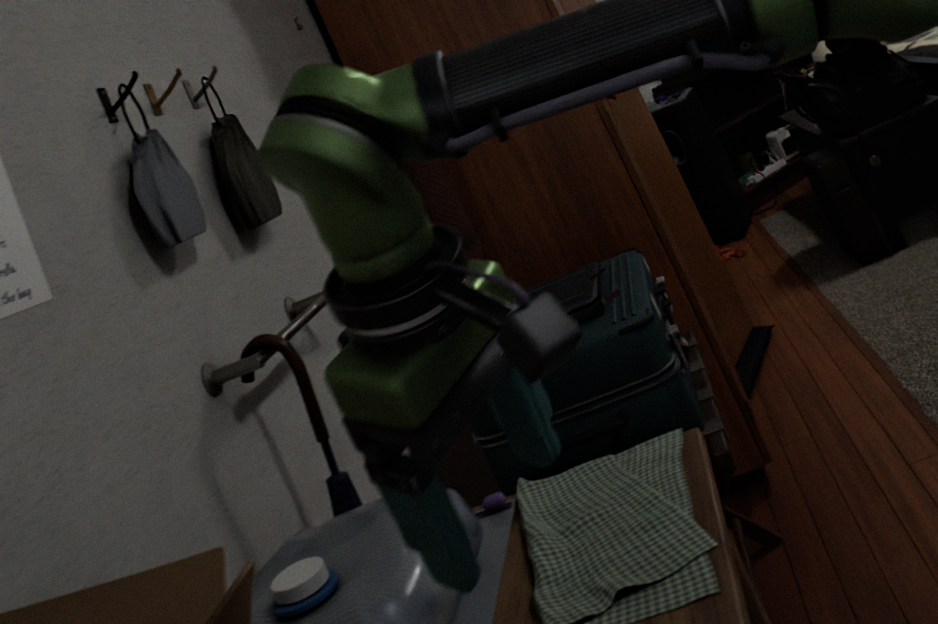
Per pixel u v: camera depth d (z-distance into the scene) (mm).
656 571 760
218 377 1193
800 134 4117
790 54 360
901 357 2411
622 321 1517
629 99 3063
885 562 1637
